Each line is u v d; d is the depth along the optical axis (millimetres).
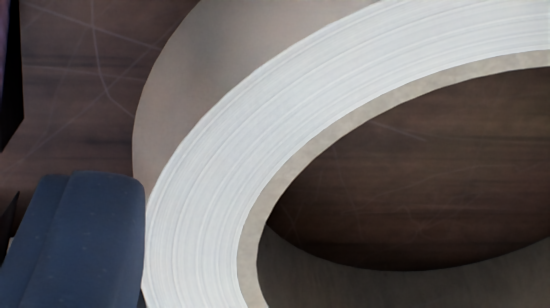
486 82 165
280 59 124
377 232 191
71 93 156
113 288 95
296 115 132
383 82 129
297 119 132
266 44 127
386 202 184
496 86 166
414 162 177
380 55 126
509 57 129
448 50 127
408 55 126
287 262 184
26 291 89
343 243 192
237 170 138
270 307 164
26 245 97
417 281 199
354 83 129
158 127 143
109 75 154
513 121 173
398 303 194
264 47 127
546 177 185
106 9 145
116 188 108
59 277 92
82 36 148
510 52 128
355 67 127
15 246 96
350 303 189
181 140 133
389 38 124
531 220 194
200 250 150
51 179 109
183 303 159
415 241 194
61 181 109
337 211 185
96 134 163
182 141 133
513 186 186
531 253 198
